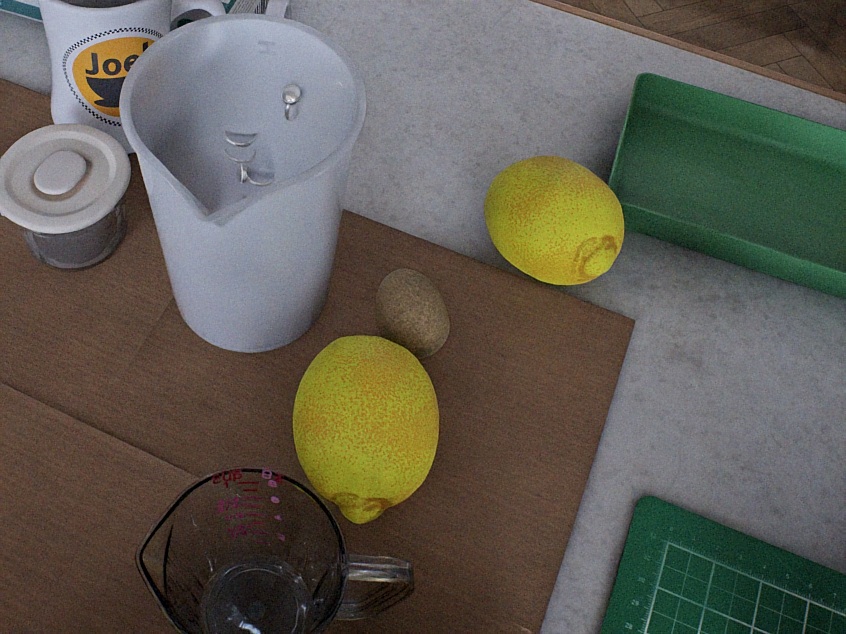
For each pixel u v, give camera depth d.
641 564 0.500
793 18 2.066
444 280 0.606
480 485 0.525
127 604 0.482
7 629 0.473
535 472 0.530
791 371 0.575
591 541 0.511
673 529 0.512
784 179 0.665
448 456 0.535
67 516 0.509
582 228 0.551
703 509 0.522
